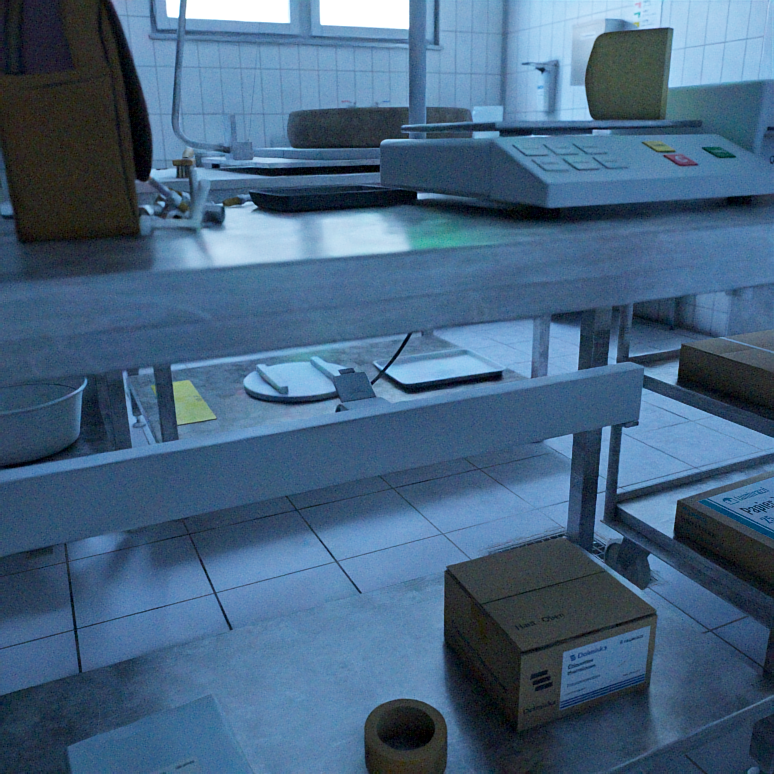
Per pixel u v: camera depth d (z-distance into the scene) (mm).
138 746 992
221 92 4316
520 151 827
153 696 1112
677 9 3688
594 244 683
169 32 4177
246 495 1042
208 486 1014
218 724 1028
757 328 3427
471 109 5020
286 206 927
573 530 1515
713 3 3498
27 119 655
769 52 3176
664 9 3759
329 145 2185
